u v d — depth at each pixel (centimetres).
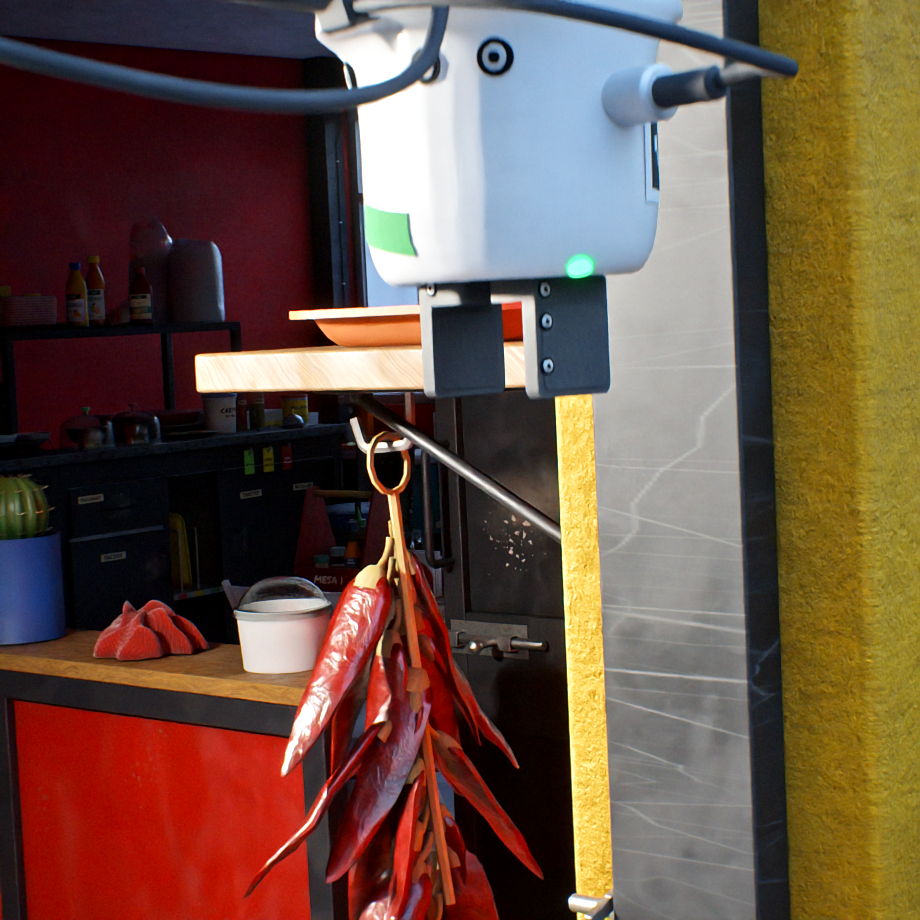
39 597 217.3
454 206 39.9
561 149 39.0
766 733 77.6
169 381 790.3
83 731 205.9
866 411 75.6
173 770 197.5
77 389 885.9
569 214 39.1
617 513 80.0
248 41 909.0
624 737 80.7
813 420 76.9
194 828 196.3
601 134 39.1
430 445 104.7
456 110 39.6
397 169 41.1
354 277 991.9
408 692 107.5
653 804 80.1
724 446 76.5
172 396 791.7
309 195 984.0
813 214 76.1
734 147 75.4
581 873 86.0
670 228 77.2
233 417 743.5
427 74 39.9
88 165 888.2
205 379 104.1
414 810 105.1
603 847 85.1
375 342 101.5
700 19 75.5
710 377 76.6
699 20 75.6
